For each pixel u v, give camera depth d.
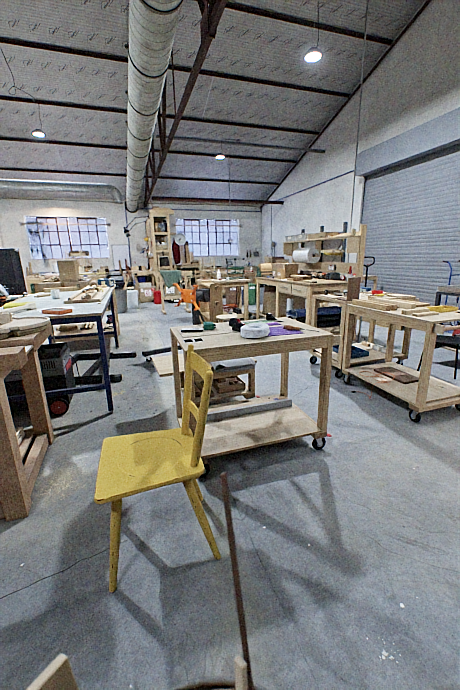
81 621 1.138
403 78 6.120
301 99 7.501
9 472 1.525
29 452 1.984
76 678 0.983
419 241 6.096
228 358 1.683
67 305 2.859
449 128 5.093
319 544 1.420
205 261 12.679
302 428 2.047
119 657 1.032
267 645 1.056
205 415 1.178
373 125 6.938
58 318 2.359
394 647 1.043
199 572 1.306
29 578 1.296
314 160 9.120
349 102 7.559
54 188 6.556
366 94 7.037
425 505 1.627
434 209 5.754
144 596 1.217
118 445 1.423
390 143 6.206
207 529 1.324
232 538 0.541
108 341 5.028
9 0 4.845
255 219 12.905
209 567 1.326
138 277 9.856
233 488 1.775
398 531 1.478
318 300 3.607
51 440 2.237
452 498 1.669
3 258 5.000
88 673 0.994
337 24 5.802
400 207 6.447
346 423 2.433
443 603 1.171
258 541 1.442
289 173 10.445
